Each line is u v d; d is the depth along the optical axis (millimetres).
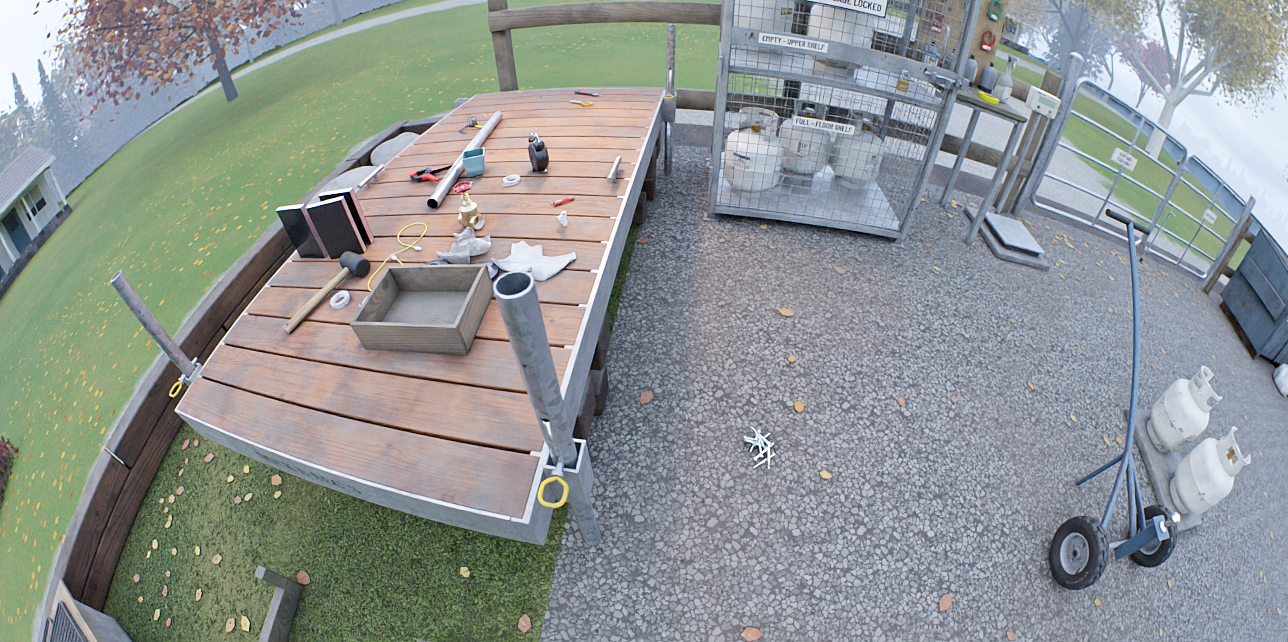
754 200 2251
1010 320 1807
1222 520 838
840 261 2069
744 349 1683
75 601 507
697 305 1845
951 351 1672
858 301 1873
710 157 2621
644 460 1377
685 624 1042
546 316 1037
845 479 1312
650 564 1157
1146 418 1301
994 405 1475
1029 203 2809
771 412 1491
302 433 806
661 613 1064
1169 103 5886
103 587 734
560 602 1081
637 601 1087
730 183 2217
